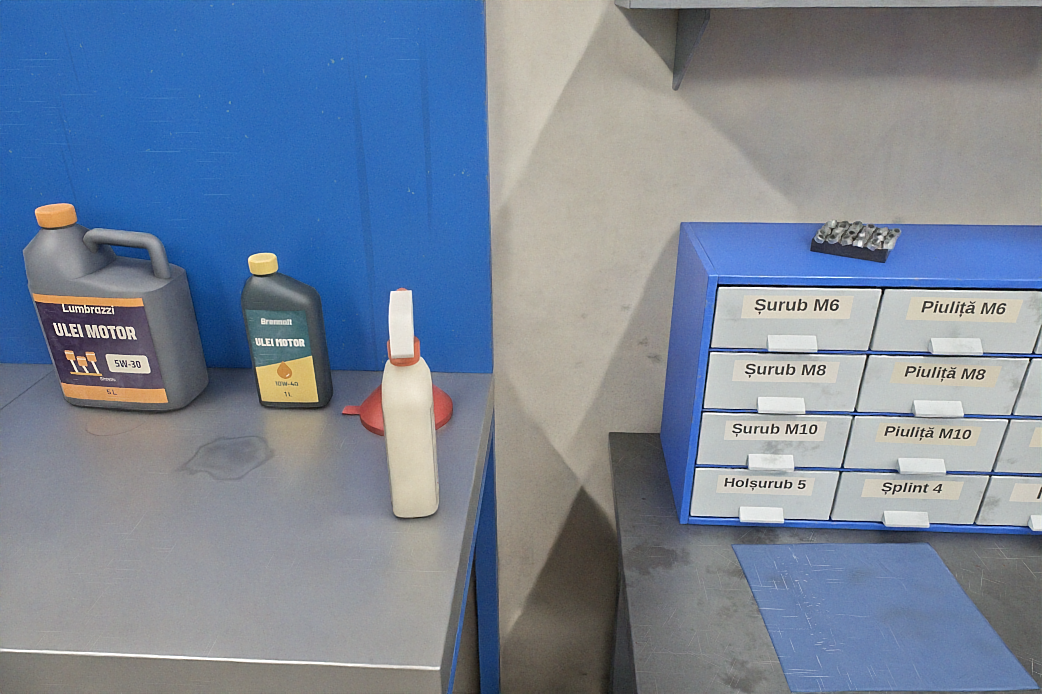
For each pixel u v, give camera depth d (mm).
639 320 1191
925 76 1006
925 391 937
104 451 1016
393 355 790
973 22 974
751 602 917
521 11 998
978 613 898
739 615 899
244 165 1083
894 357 918
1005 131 1032
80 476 964
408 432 824
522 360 1235
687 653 847
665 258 1142
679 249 1094
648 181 1091
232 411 1111
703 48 1006
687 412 1004
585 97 1043
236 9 988
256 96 1038
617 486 1134
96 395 1102
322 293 1168
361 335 1197
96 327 1048
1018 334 895
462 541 848
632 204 1107
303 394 1101
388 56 1004
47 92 1051
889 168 1063
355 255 1136
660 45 1007
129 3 992
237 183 1095
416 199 1091
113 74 1035
